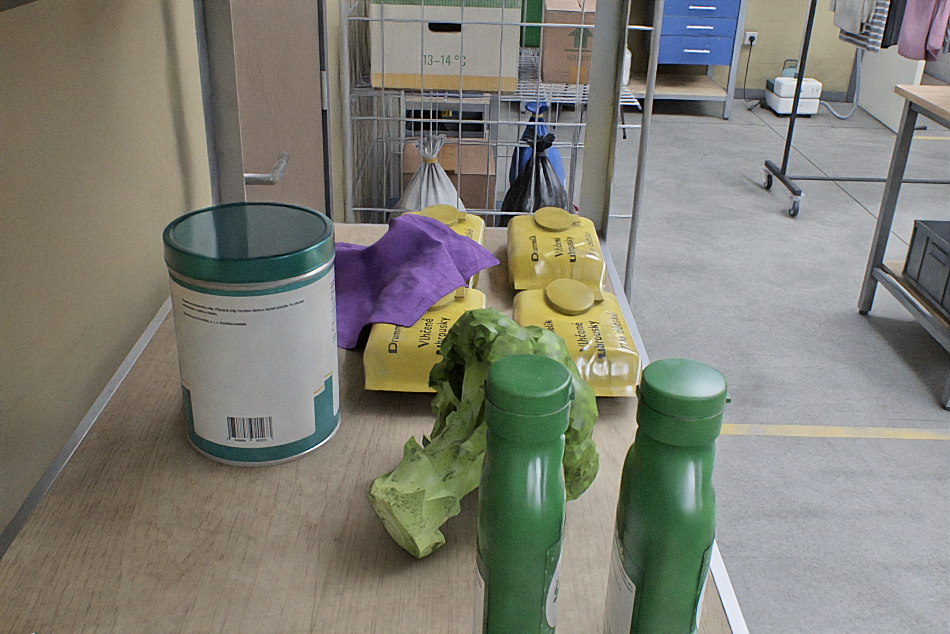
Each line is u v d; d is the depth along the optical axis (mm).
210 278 646
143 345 887
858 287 3791
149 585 593
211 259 640
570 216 1091
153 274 1038
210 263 641
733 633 573
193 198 1186
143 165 996
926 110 3094
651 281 3778
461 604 587
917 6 4401
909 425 2836
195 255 643
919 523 2402
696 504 437
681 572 445
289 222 710
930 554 2292
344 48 2336
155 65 1026
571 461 625
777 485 2533
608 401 819
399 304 863
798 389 3015
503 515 435
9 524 644
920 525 2395
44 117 757
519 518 433
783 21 6719
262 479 699
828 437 2760
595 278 994
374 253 1001
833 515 2421
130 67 950
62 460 714
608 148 1169
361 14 2730
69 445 733
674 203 4690
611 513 675
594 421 629
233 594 588
